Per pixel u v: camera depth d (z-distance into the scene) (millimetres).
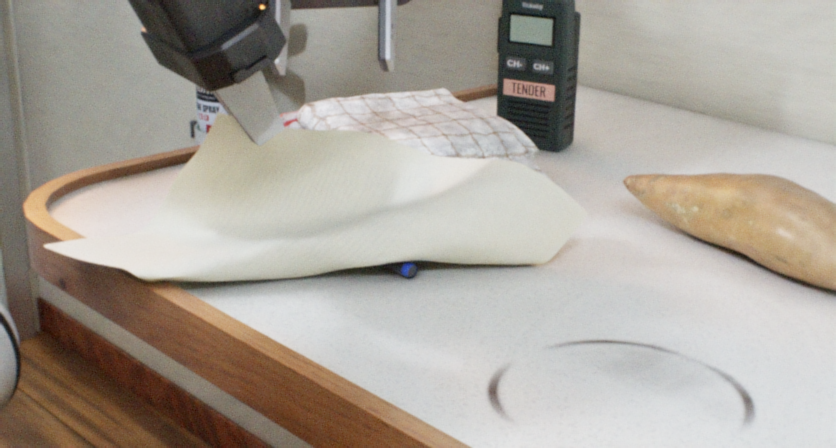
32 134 2267
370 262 748
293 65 1619
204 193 822
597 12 1223
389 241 746
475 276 767
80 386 2204
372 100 966
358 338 679
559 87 1003
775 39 1082
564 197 787
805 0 1052
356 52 1517
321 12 1550
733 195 788
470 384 629
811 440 580
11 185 2274
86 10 2006
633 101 1195
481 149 908
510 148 922
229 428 1951
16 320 2355
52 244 773
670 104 1182
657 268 784
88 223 847
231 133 762
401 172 824
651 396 620
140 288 729
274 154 788
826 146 1055
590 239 832
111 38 1966
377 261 749
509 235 767
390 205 796
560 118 1012
